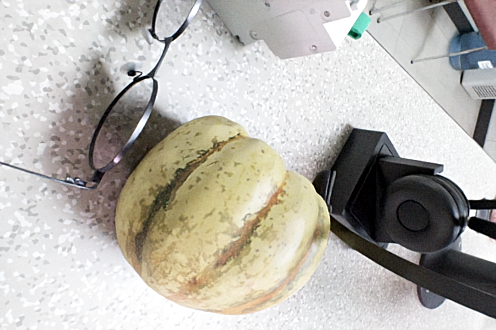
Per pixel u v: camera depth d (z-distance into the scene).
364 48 0.291
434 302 0.432
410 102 0.350
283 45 0.189
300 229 0.127
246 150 0.127
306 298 0.282
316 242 0.138
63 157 0.158
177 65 0.187
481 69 2.526
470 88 2.630
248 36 0.200
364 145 0.274
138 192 0.130
